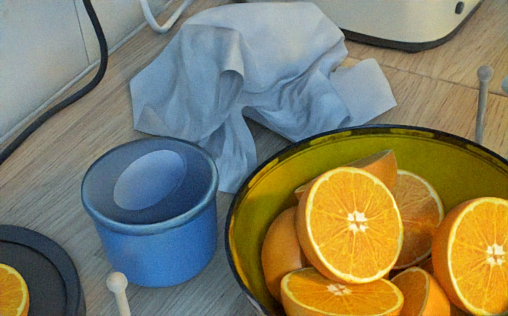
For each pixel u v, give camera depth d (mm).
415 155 626
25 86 819
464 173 612
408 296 520
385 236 533
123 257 623
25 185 760
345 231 519
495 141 757
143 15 946
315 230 509
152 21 877
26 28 798
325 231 513
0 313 588
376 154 596
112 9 897
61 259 660
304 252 522
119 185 673
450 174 619
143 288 658
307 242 508
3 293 600
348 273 512
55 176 766
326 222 515
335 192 523
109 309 645
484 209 514
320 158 627
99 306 648
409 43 857
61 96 859
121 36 924
